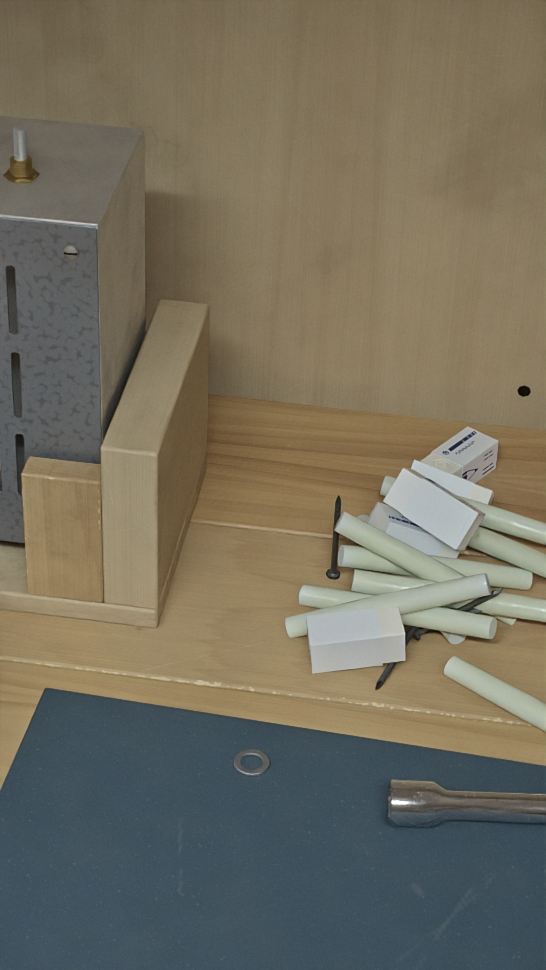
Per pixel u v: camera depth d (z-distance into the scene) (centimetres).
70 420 84.8
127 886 75.0
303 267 103.0
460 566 91.0
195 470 95.8
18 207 79.8
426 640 89.1
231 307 105.2
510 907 74.9
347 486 99.4
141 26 96.2
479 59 94.5
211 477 99.6
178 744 82.0
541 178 97.8
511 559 92.2
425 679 86.7
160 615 89.4
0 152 84.2
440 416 107.4
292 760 81.4
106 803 78.8
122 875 75.5
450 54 94.6
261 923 73.7
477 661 87.9
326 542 95.2
